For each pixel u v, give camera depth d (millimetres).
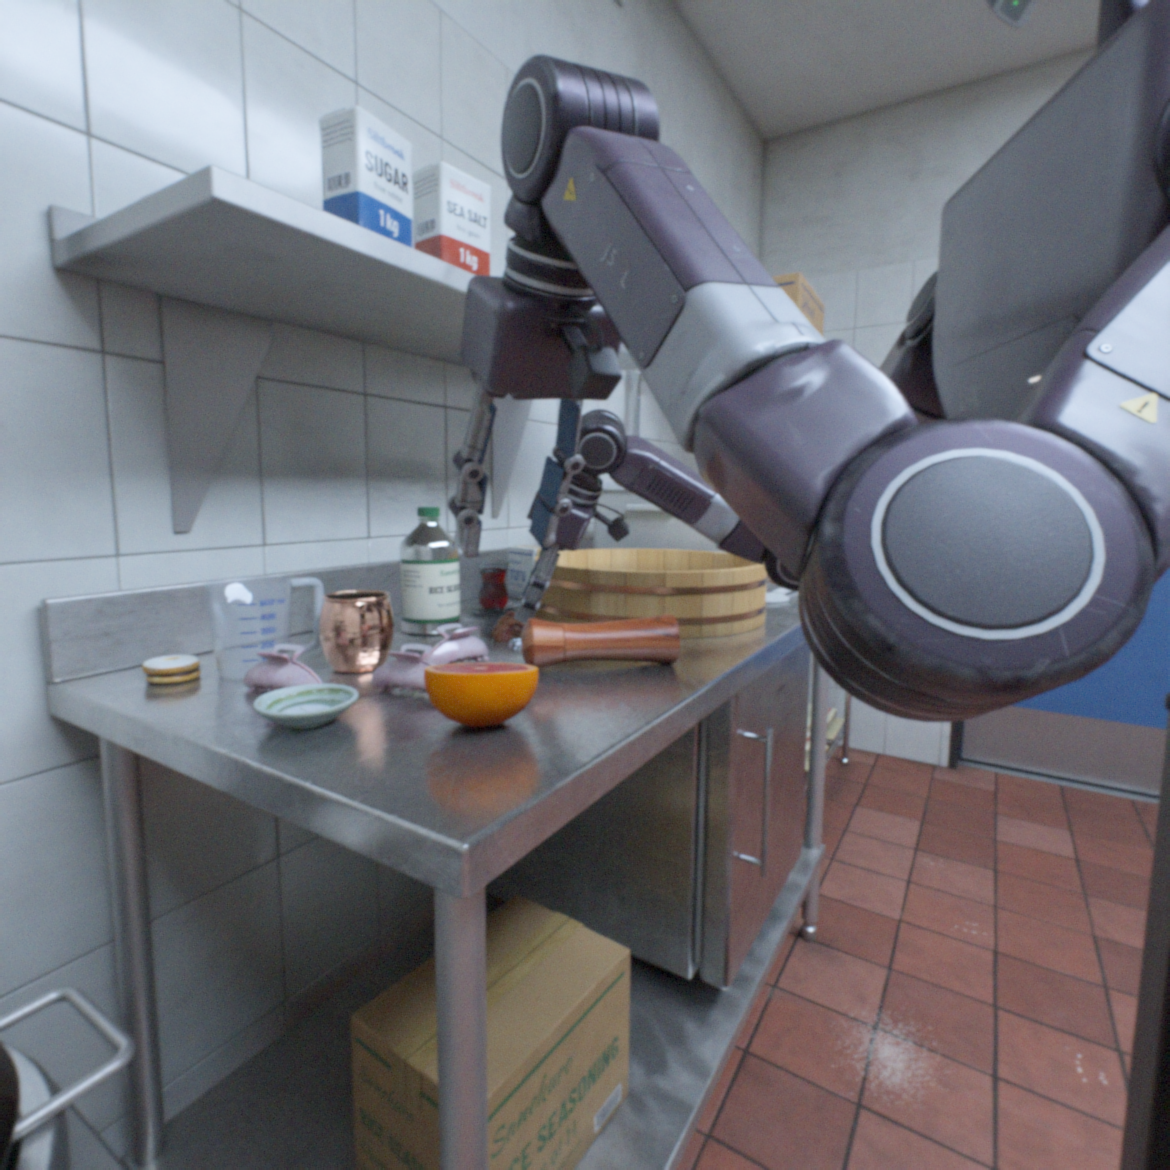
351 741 596
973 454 221
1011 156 504
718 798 1054
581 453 826
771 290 294
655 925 1140
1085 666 196
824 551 226
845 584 218
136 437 848
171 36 850
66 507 789
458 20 1274
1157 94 365
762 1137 1130
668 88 2041
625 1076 930
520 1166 744
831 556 223
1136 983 1493
